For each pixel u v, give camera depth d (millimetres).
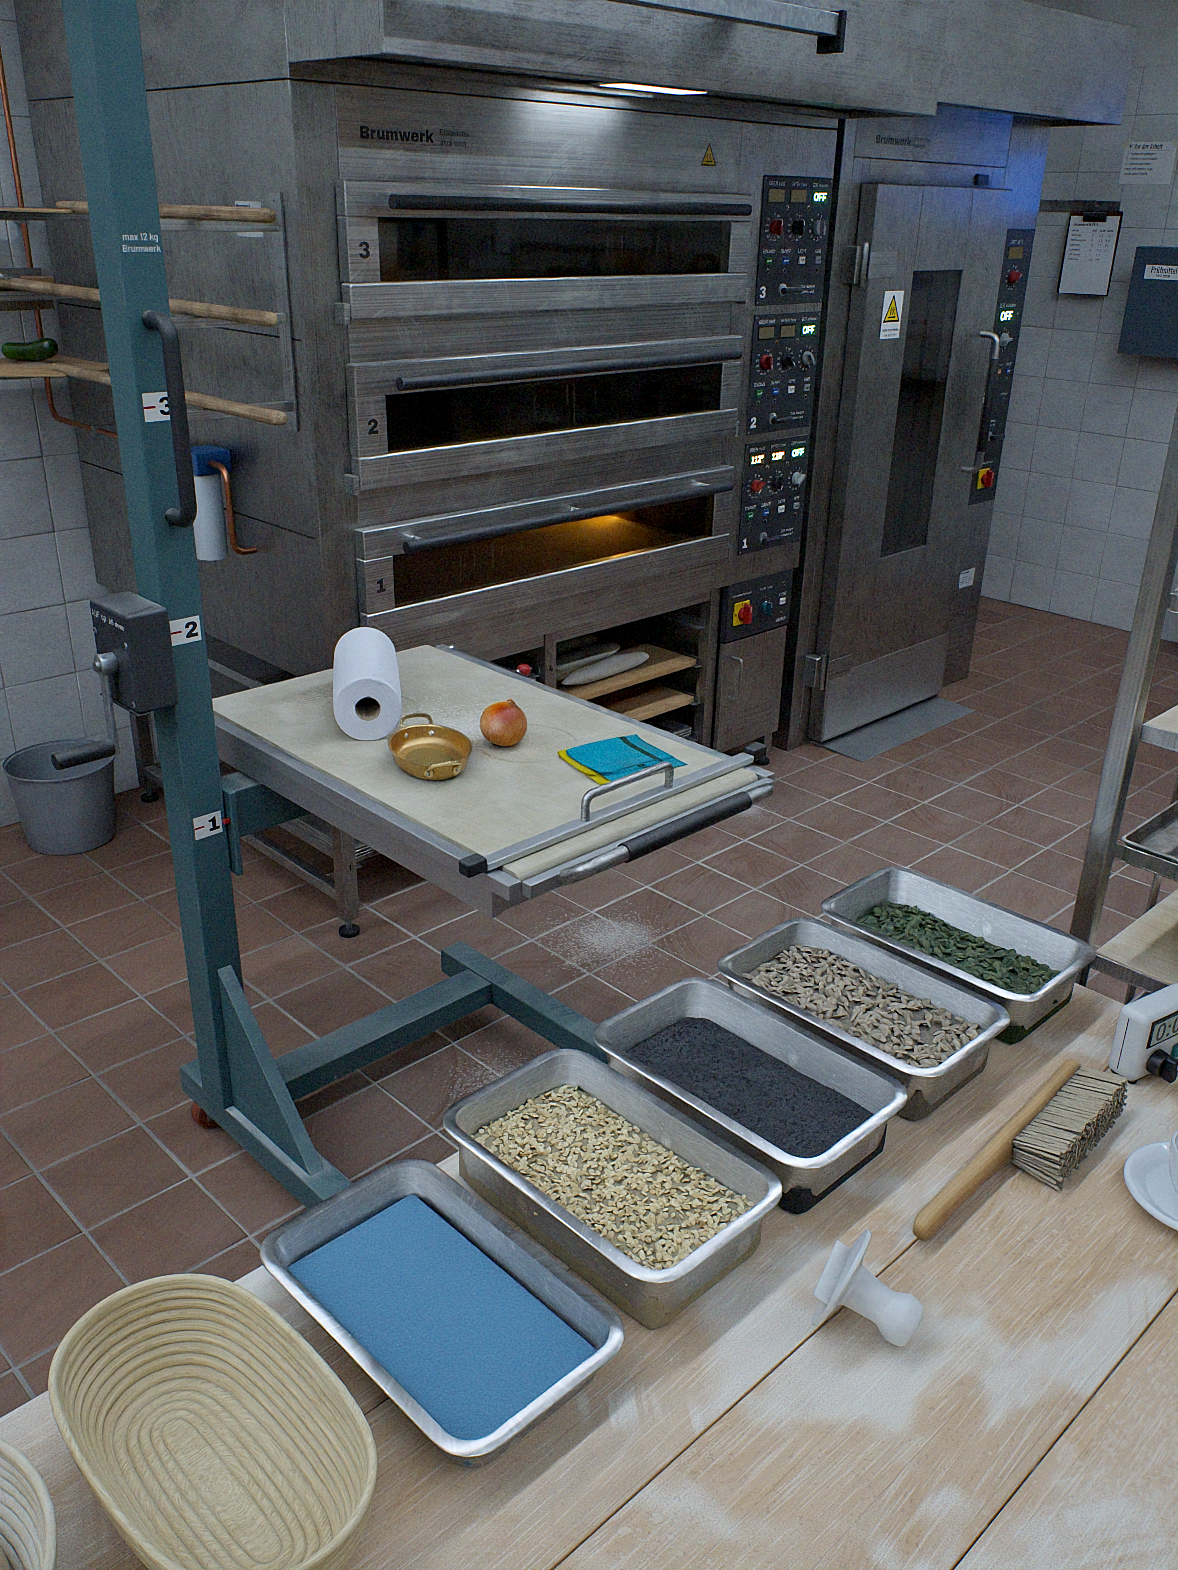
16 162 3126
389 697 2132
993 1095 1217
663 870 3523
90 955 3067
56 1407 796
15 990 2926
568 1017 2665
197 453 2817
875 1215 1068
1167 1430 885
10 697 3571
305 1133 2236
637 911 3317
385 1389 854
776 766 4199
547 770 2063
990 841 3732
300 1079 2478
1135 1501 835
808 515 3986
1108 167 5183
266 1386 871
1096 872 1473
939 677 4759
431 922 3243
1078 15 3735
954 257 3987
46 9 2922
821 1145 1105
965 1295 991
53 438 3433
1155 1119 1190
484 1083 2655
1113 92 4000
